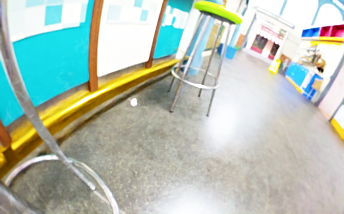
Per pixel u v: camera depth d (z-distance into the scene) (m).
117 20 0.633
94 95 0.571
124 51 0.841
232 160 0.823
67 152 0.495
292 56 7.793
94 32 0.533
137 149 0.680
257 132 1.163
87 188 0.425
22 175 0.276
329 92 3.337
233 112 1.307
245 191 0.662
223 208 0.557
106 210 0.394
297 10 6.439
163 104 1.063
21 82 0.097
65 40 0.410
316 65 3.814
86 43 0.533
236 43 8.954
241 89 1.922
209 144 0.877
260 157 0.915
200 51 1.595
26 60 0.264
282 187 0.735
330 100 3.421
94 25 0.509
